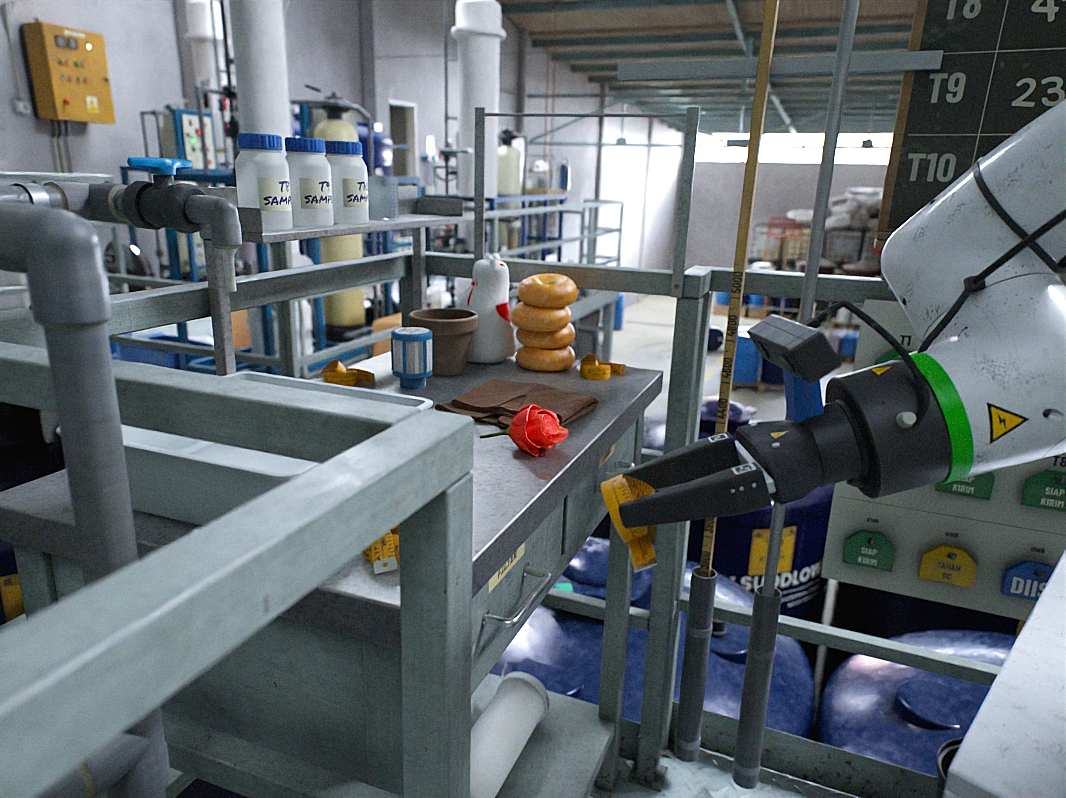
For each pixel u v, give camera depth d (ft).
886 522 4.467
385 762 2.199
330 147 3.633
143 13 22.357
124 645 0.896
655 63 4.303
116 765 1.692
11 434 14.996
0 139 19.201
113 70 21.709
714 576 4.789
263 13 12.633
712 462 2.139
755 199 88.465
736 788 5.229
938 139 3.885
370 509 1.348
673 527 4.681
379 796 2.073
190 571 1.025
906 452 1.836
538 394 3.633
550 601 5.184
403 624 1.773
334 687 2.236
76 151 21.007
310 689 2.276
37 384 2.027
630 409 3.778
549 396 3.632
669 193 88.245
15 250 1.441
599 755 4.700
